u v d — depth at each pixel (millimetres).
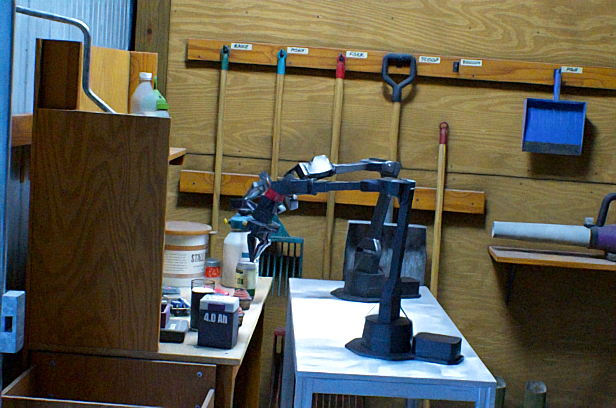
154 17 4425
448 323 3125
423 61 4375
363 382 2521
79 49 2602
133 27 4584
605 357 4529
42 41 2594
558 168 4447
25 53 3127
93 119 2593
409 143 4454
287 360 3655
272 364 4418
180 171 4495
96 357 2645
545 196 4461
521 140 4439
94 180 2610
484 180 4461
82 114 2592
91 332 2652
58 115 2594
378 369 2565
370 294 3373
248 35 4424
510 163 4451
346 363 2599
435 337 2706
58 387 2656
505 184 4460
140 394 2652
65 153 2604
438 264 4376
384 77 4352
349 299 3346
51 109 2594
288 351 3651
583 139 4431
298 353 2662
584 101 4413
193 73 4448
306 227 4505
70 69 2600
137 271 2632
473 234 4488
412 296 3452
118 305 2643
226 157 4482
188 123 4472
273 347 4409
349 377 2516
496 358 4544
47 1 3277
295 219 4503
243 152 4479
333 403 4587
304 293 3415
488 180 4461
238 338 2850
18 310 2191
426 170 4585
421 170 4585
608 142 4429
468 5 4384
